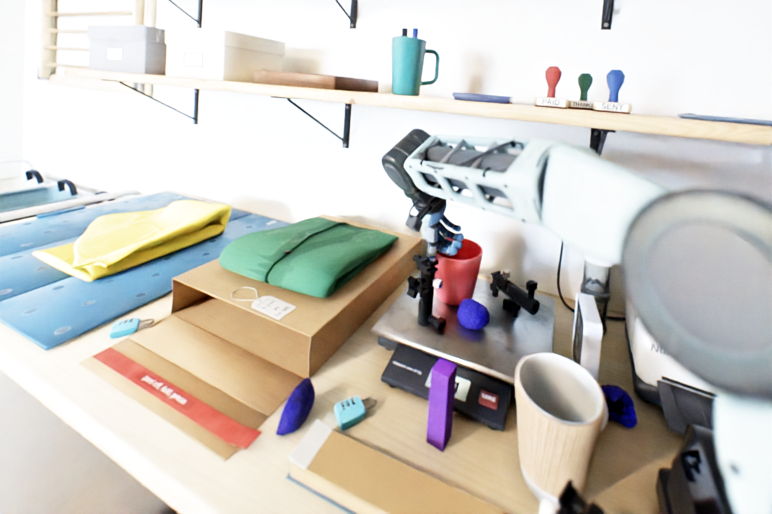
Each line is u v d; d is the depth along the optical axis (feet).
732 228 0.639
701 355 0.633
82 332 1.842
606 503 1.259
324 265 1.998
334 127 3.357
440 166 1.406
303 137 3.502
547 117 1.675
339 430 1.449
